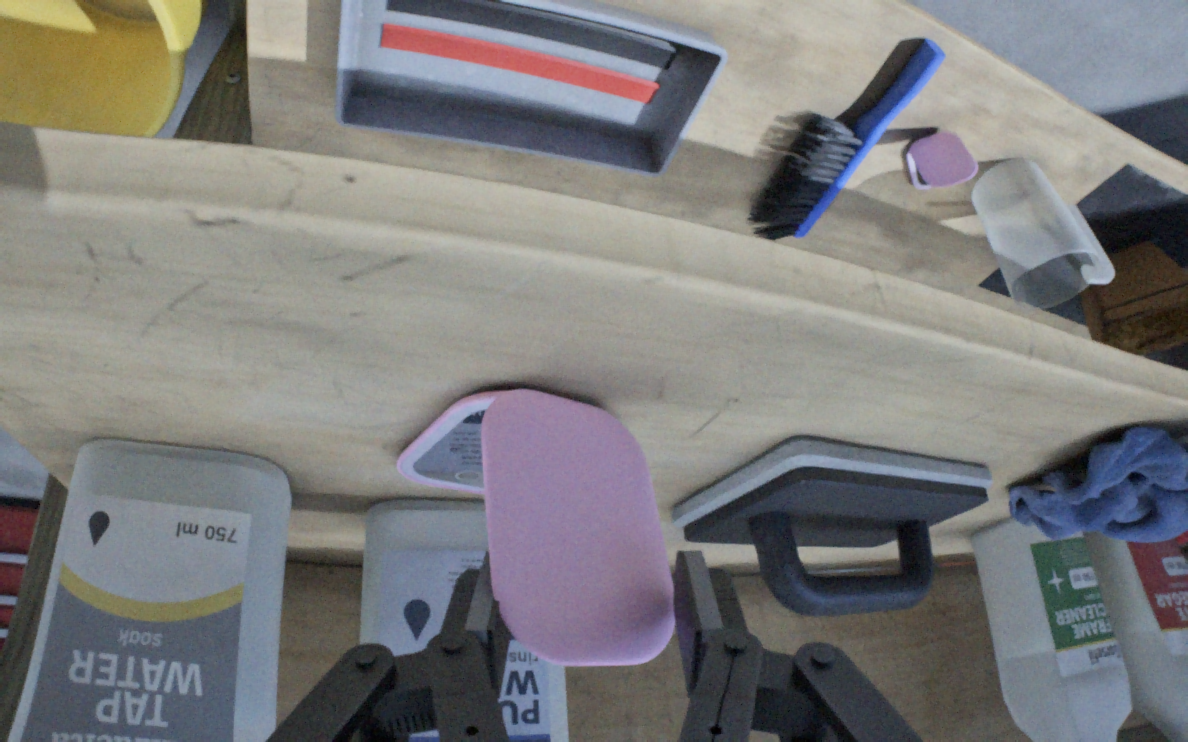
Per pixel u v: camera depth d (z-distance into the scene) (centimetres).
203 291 14.8
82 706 17.4
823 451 25.0
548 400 19.8
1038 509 32.6
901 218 73.6
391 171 14.5
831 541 34.1
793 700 12.5
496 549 15.9
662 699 43.5
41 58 53.5
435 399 20.7
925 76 51.2
